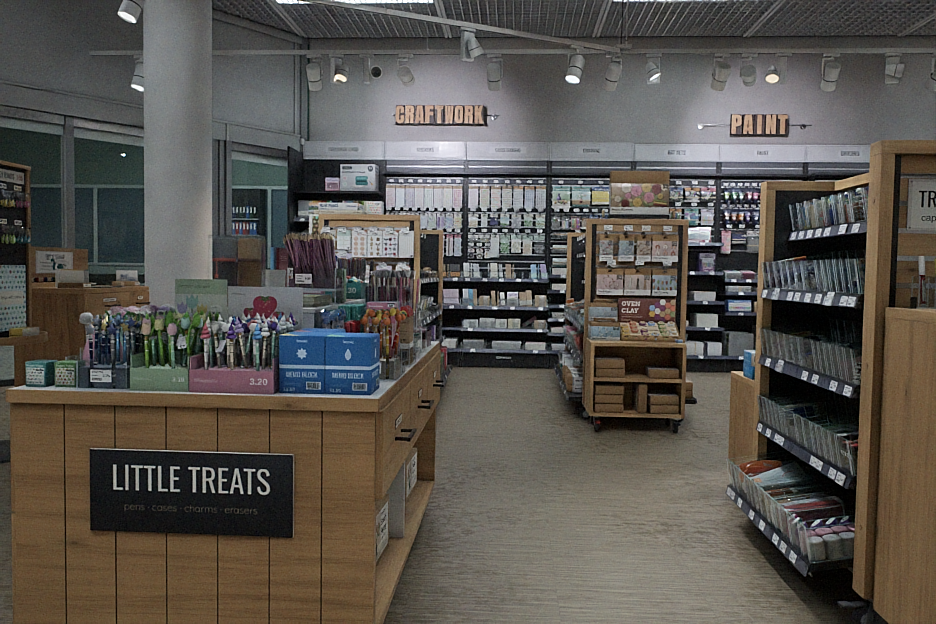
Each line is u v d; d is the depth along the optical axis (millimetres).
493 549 2771
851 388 2218
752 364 3206
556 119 8355
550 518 3129
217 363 1969
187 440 1845
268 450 1834
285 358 1852
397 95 8451
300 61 8406
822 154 8119
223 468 1835
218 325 1893
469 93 8400
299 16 7754
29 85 6287
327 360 1847
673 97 8265
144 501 1851
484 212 8371
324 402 1807
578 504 3323
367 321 2067
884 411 2070
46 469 1871
